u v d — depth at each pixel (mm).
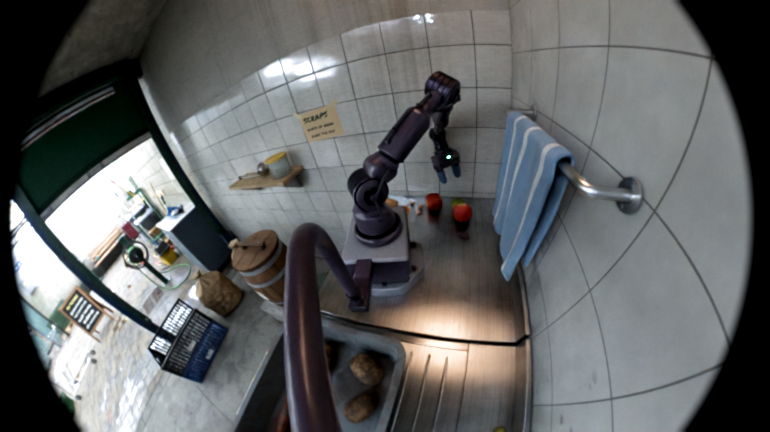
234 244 1462
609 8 70
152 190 2263
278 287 1105
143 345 1207
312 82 699
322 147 915
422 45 521
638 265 111
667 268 73
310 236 182
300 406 69
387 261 477
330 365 408
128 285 2108
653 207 95
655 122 78
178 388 917
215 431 705
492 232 688
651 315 80
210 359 1162
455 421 293
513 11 327
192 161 1300
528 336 358
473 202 838
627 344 98
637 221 118
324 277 1194
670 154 68
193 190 1457
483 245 654
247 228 1756
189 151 1221
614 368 102
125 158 1946
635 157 115
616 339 116
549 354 250
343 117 784
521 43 354
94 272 2354
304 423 62
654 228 93
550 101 294
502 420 265
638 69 76
